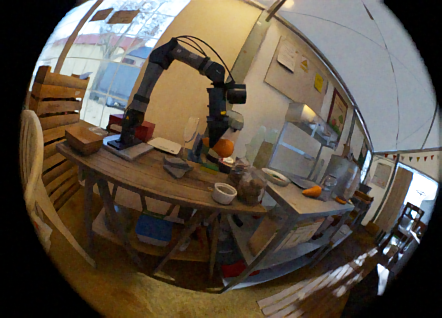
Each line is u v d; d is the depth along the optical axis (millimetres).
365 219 2091
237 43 818
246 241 612
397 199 1212
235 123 681
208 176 545
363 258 728
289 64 960
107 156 305
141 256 529
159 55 355
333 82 1220
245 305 396
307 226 595
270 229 503
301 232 594
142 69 676
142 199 724
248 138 1058
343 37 644
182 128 886
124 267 367
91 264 179
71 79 289
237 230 689
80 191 597
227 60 841
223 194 365
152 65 364
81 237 295
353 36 543
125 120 385
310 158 1094
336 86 1254
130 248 386
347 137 1588
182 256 547
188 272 583
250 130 1045
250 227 739
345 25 491
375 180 2233
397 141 1349
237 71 834
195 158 694
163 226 611
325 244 747
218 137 441
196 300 375
